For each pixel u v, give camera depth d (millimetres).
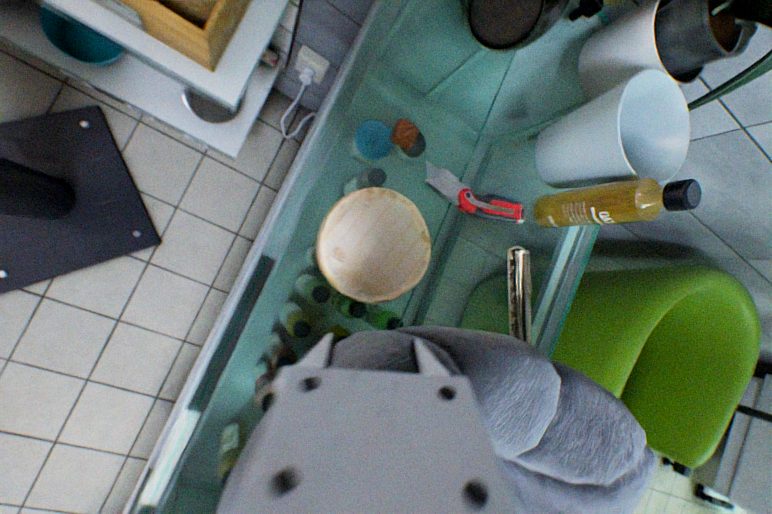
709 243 998
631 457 253
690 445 1077
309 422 107
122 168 1041
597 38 471
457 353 234
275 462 93
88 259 1023
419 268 388
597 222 396
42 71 972
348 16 745
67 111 987
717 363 1083
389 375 131
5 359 976
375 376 130
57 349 1017
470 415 115
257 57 639
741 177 719
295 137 1232
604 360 883
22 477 1004
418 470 94
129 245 1058
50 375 1015
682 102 389
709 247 1018
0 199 723
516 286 470
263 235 706
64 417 1032
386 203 370
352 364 230
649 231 1072
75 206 1005
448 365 217
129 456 1099
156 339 1109
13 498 999
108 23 556
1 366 974
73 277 1022
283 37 872
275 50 925
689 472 2044
